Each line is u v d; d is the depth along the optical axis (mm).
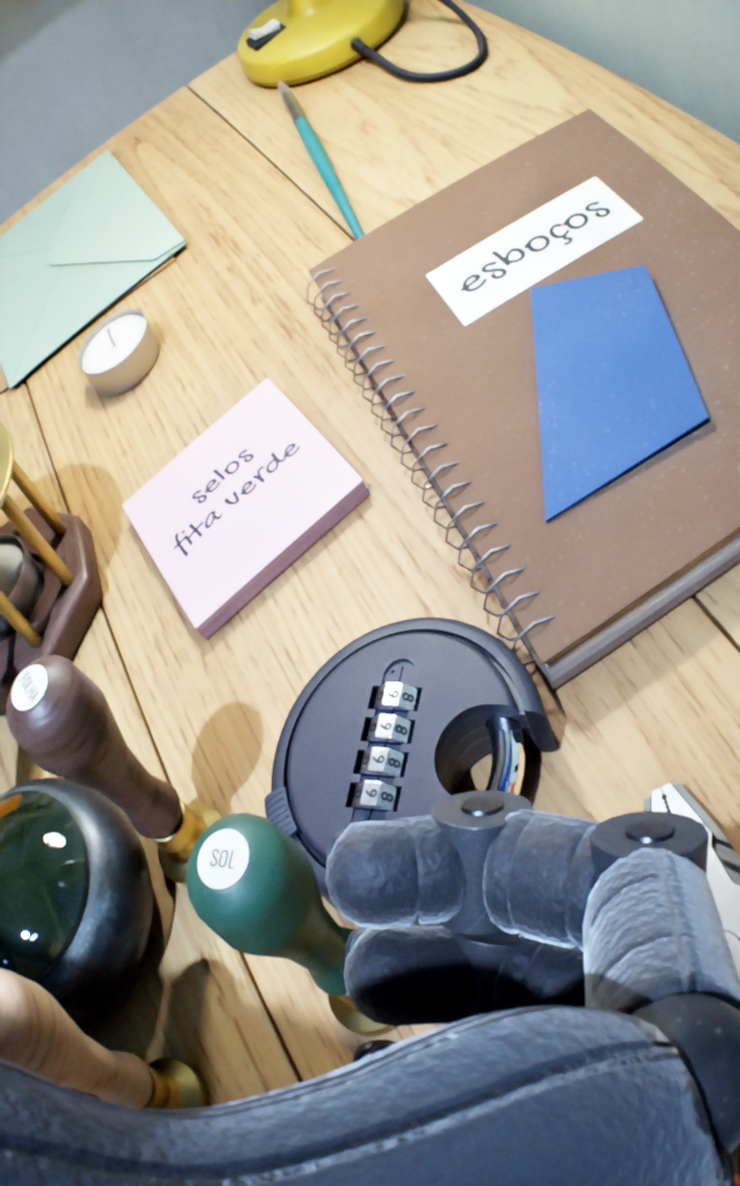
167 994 285
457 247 391
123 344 447
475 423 337
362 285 399
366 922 140
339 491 354
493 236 387
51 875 274
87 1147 56
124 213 533
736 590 288
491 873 136
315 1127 65
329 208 468
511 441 327
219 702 335
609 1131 68
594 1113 69
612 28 455
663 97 455
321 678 296
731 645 279
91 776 251
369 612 333
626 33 446
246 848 194
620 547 291
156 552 372
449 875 139
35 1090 59
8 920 267
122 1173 55
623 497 300
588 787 273
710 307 327
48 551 360
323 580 347
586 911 122
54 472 440
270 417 388
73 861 278
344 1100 68
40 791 303
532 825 137
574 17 481
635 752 274
